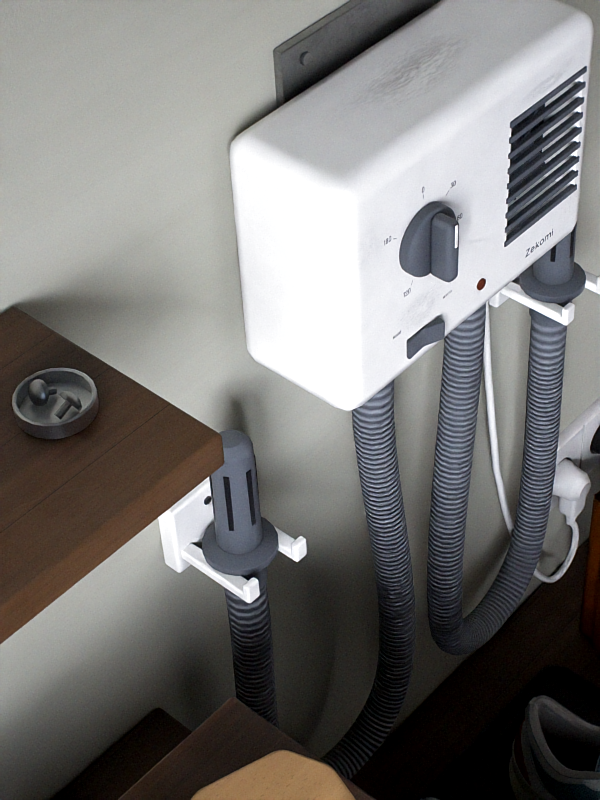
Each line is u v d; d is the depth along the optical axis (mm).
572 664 1604
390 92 980
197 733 998
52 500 788
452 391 1210
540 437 1384
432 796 1491
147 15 876
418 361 1276
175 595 1158
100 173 904
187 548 1106
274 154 942
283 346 1030
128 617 1124
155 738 1180
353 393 1018
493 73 991
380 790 1512
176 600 1162
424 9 1055
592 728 1444
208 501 1100
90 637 1100
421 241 973
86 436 818
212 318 1044
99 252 933
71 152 879
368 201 930
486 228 1048
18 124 840
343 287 959
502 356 1383
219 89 949
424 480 1376
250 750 988
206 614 1202
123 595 1107
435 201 985
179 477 803
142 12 873
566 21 1030
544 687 1578
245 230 988
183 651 1200
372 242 952
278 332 1025
